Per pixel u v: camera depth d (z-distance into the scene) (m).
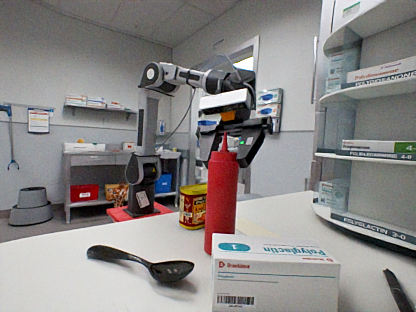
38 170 3.025
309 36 1.897
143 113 0.639
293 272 0.241
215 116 9.460
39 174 3.035
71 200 2.847
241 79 0.473
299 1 1.972
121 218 0.627
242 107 0.379
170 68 0.580
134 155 0.636
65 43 3.085
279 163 2.143
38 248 0.364
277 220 0.552
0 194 2.835
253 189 2.414
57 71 3.059
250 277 0.242
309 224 0.535
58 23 3.028
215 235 0.298
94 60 3.311
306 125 1.923
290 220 0.557
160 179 3.485
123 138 3.641
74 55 3.158
